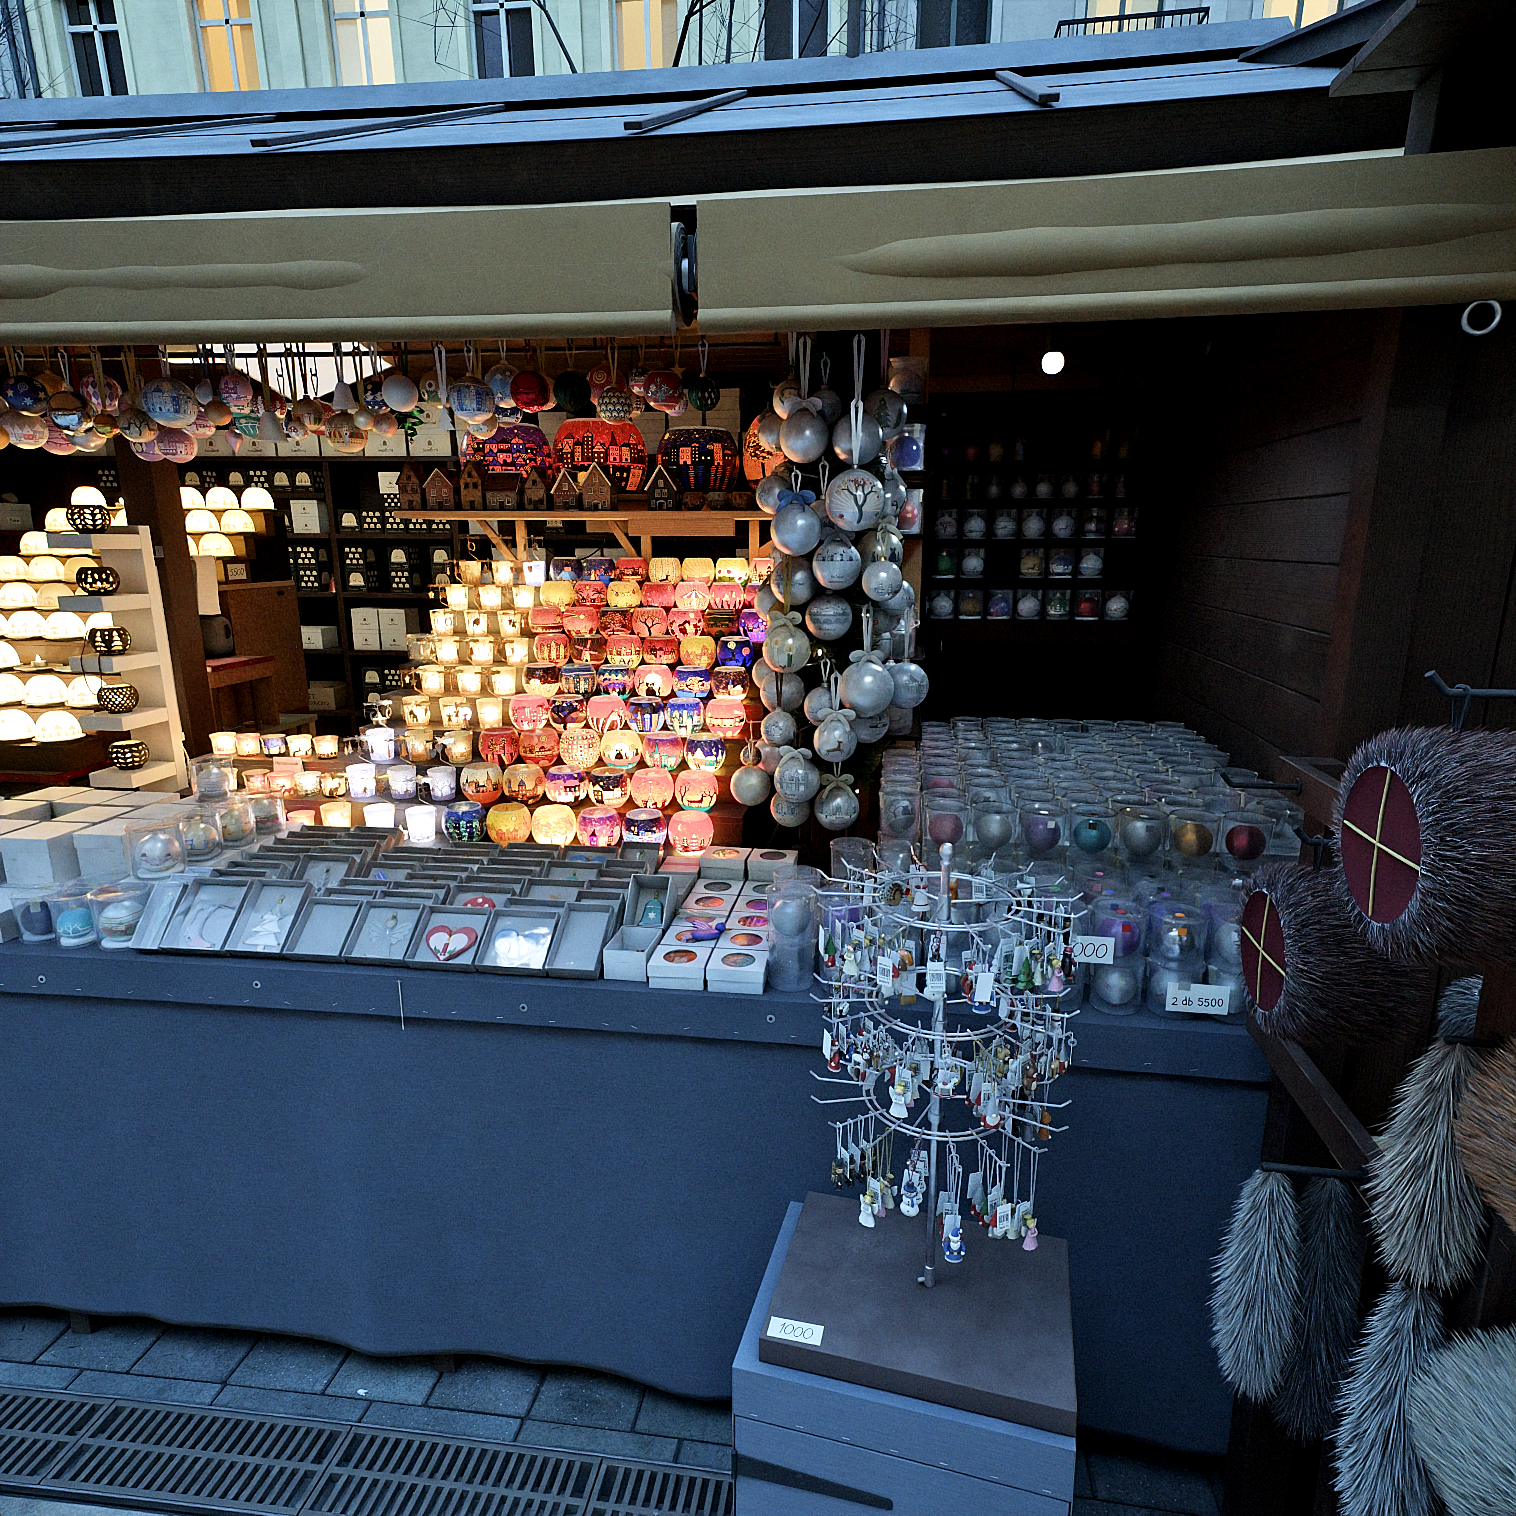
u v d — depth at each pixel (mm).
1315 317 2039
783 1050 1679
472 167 1859
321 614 4788
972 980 1169
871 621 1914
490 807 2449
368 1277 1904
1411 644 1315
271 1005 1794
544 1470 1818
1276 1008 1032
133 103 3177
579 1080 1756
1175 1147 1614
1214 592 2610
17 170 1980
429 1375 1978
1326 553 1934
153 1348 2057
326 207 1938
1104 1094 1612
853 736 1899
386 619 4505
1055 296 1064
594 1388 1945
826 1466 1324
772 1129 1723
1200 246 1035
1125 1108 1611
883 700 1904
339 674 4849
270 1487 1771
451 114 2610
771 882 2078
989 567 3369
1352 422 1853
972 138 1726
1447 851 726
